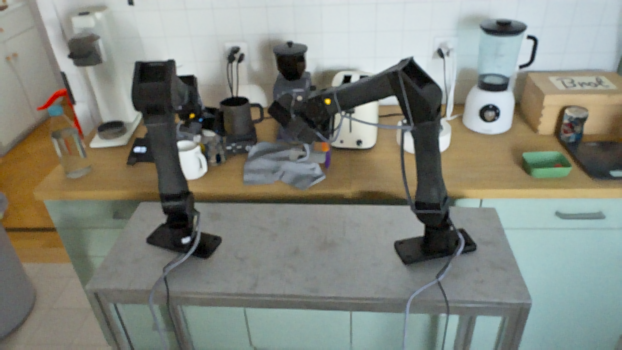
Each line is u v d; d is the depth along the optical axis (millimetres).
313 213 1258
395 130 1700
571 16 1660
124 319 1167
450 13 1676
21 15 3636
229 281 1061
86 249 1622
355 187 1408
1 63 3421
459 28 1703
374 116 1538
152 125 1023
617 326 1696
